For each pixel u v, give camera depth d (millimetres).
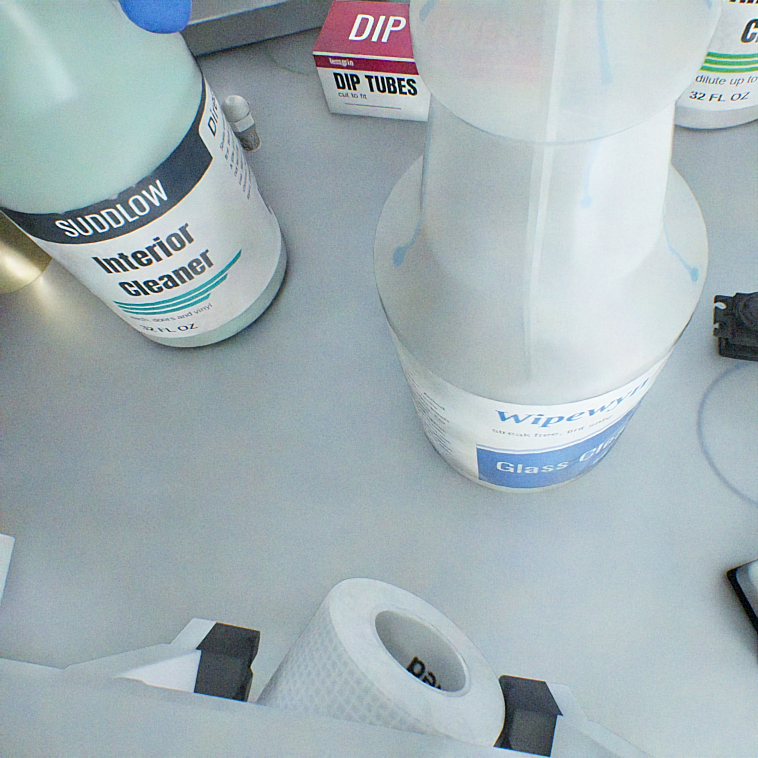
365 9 329
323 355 294
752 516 242
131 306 264
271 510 267
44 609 262
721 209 299
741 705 217
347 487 267
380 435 274
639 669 226
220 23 369
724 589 233
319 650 117
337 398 284
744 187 302
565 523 249
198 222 237
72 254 229
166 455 283
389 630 138
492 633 237
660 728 218
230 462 278
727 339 260
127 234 222
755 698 218
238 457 279
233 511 269
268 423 284
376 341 294
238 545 263
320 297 307
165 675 112
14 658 255
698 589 234
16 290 333
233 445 281
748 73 283
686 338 275
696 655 225
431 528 255
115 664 106
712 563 237
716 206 300
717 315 257
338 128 352
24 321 324
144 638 252
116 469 284
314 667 116
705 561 237
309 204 332
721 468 250
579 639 232
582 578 240
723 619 229
